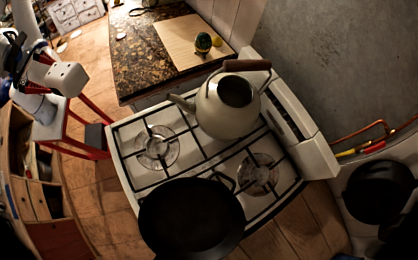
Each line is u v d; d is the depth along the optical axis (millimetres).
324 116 355
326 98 334
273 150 438
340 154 285
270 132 472
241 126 337
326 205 317
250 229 316
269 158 421
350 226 205
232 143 443
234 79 466
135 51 604
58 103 540
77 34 2005
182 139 435
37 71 343
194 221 279
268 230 291
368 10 137
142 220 240
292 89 449
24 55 147
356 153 229
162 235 245
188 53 616
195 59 601
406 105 93
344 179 294
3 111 354
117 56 580
